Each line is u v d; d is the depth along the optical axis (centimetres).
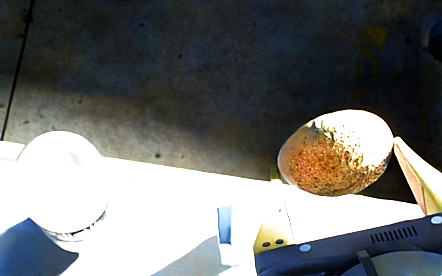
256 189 98.7
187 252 96.7
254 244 53.9
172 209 98.0
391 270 42.9
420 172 58.3
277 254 51.3
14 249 96.7
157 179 99.0
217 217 86.6
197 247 96.9
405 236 50.1
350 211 98.0
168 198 98.3
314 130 62.2
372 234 51.0
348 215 97.8
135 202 98.2
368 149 62.2
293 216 97.7
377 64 196.3
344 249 50.3
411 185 60.5
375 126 62.5
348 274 44.2
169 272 96.1
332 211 98.0
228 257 92.2
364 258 44.1
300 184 64.3
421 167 59.0
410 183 60.7
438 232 49.8
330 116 62.3
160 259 96.5
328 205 98.2
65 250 96.7
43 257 96.5
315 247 51.1
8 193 98.4
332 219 97.7
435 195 54.7
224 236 85.9
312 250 50.9
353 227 97.4
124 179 99.0
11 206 98.0
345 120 61.9
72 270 96.1
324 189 64.1
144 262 96.4
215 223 97.6
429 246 49.0
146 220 97.6
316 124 62.3
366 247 48.4
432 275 42.3
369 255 45.7
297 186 64.9
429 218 51.3
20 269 96.2
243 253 94.3
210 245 96.9
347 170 62.5
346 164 62.2
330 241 51.3
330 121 62.0
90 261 96.4
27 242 96.9
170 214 97.8
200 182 98.9
